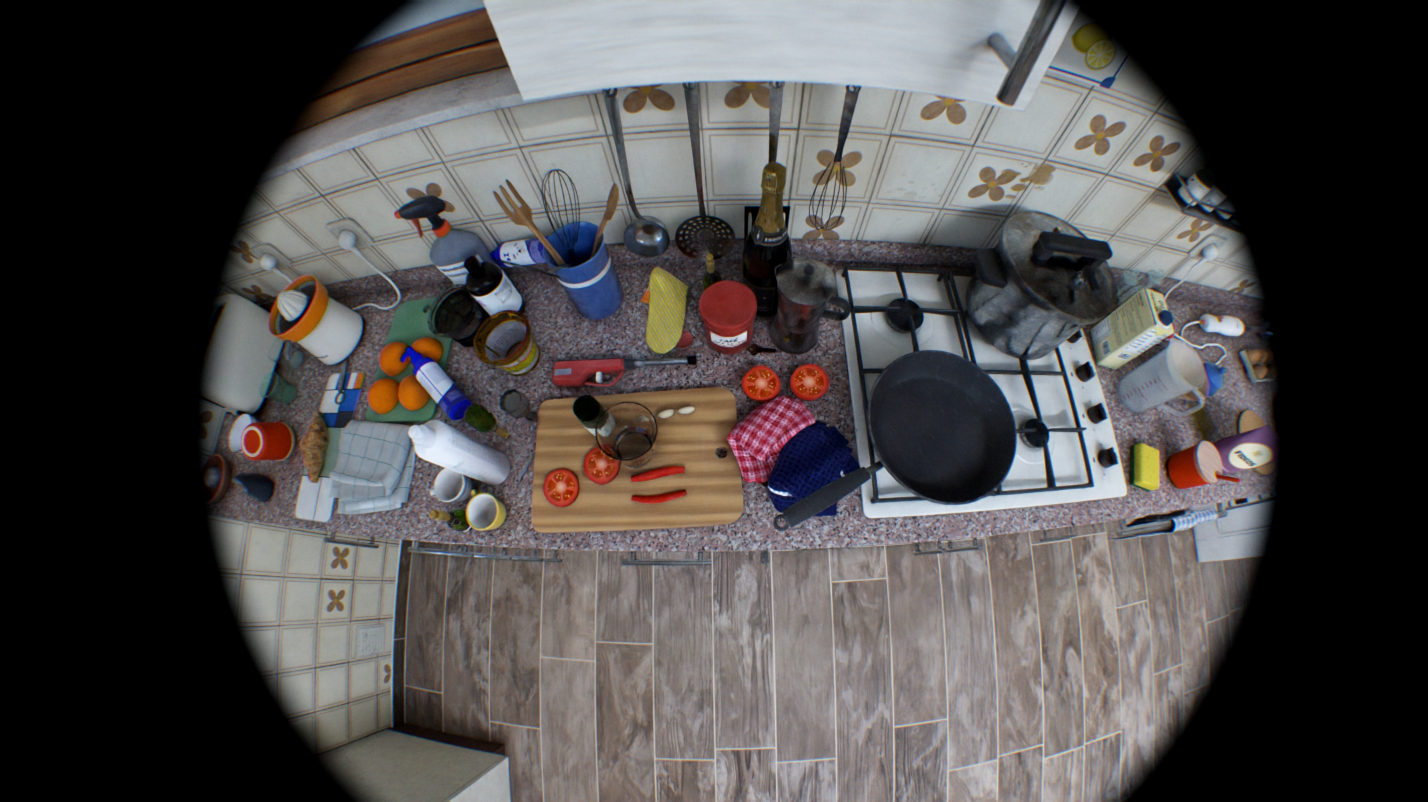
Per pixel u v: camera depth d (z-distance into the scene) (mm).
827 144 607
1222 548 1331
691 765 1279
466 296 768
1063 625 1415
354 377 772
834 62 206
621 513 675
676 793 1242
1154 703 1271
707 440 715
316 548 1037
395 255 766
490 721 1303
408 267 810
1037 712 1307
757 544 676
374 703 1154
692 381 768
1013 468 707
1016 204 694
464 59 481
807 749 1298
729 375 772
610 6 170
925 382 711
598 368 747
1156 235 704
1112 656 1359
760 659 1407
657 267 833
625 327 805
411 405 723
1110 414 752
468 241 676
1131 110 456
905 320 775
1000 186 658
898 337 788
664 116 554
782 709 1348
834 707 1348
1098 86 429
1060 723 1284
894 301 792
